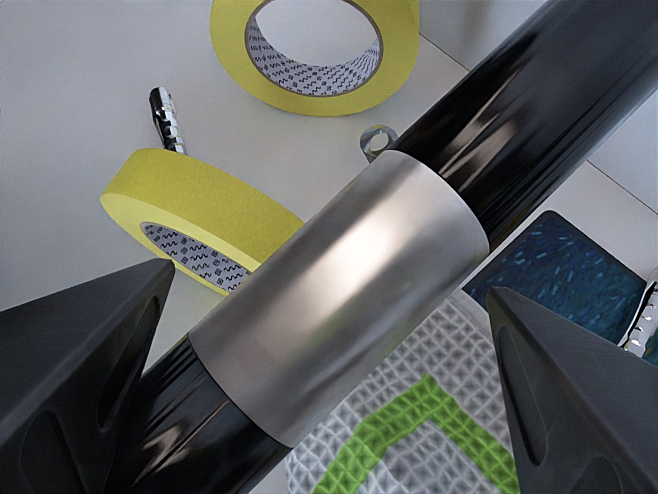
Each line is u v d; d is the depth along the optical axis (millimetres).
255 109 352
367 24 374
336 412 233
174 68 374
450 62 352
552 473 65
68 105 369
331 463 228
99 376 67
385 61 291
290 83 321
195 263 271
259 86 320
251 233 185
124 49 387
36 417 54
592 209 298
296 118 345
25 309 71
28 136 361
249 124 347
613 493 53
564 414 63
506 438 237
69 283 311
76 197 336
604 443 54
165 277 91
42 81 381
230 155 338
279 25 382
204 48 379
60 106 369
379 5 256
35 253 321
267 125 345
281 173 328
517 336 80
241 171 332
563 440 63
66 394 58
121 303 76
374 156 262
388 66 295
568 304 276
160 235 250
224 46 291
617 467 52
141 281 85
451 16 327
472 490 217
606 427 56
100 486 70
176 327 293
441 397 250
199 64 373
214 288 288
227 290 274
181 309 297
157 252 272
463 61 345
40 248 323
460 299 278
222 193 185
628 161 285
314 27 378
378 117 339
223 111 353
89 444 66
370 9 259
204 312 295
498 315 90
